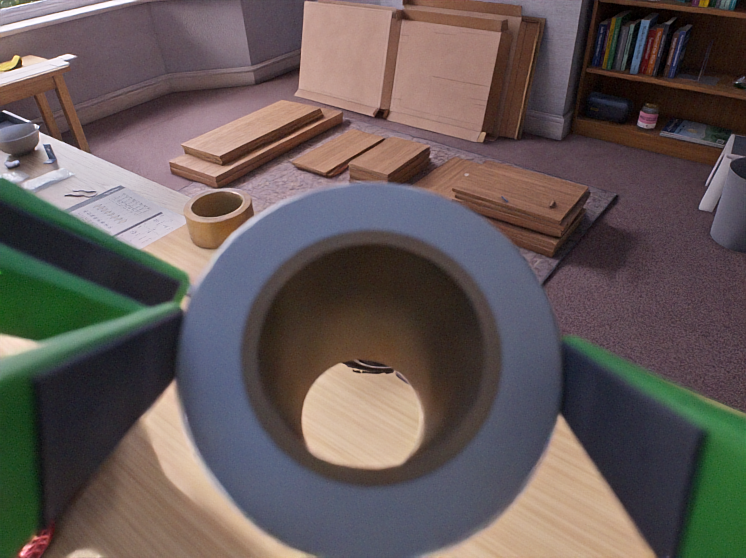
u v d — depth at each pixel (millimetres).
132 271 118
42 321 103
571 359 96
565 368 99
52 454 60
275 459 90
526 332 100
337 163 2514
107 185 1129
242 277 102
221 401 93
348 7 2986
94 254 114
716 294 1737
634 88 2723
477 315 101
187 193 2402
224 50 3461
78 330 106
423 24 2750
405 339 158
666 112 2689
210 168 2463
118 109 3297
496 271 105
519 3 2507
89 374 68
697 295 1736
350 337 168
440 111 2828
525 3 2490
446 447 91
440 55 2742
